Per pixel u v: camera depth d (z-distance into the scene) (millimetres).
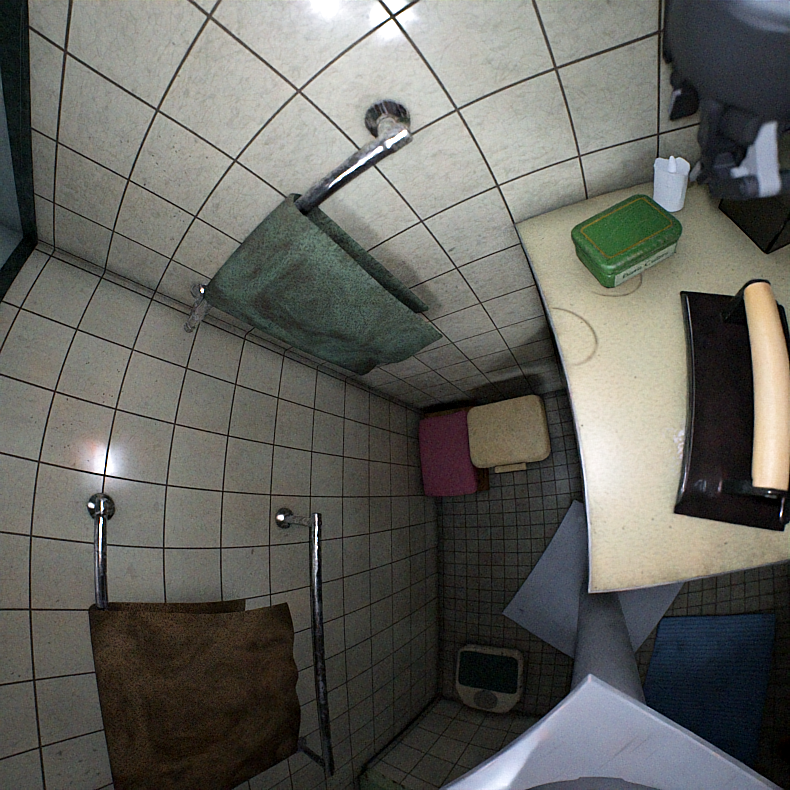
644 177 206
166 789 120
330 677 505
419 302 416
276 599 484
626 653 281
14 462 188
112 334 344
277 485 568
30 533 184
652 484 172
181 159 205
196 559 387
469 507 1027
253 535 491
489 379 844
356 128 211
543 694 604
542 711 573
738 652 285
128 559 294
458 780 136
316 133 212
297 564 551
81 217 221
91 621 178
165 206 258
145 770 120
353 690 538
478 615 866
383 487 858
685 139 141
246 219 307
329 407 747
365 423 855
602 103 145
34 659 124
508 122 193
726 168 69
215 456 471
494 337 611
